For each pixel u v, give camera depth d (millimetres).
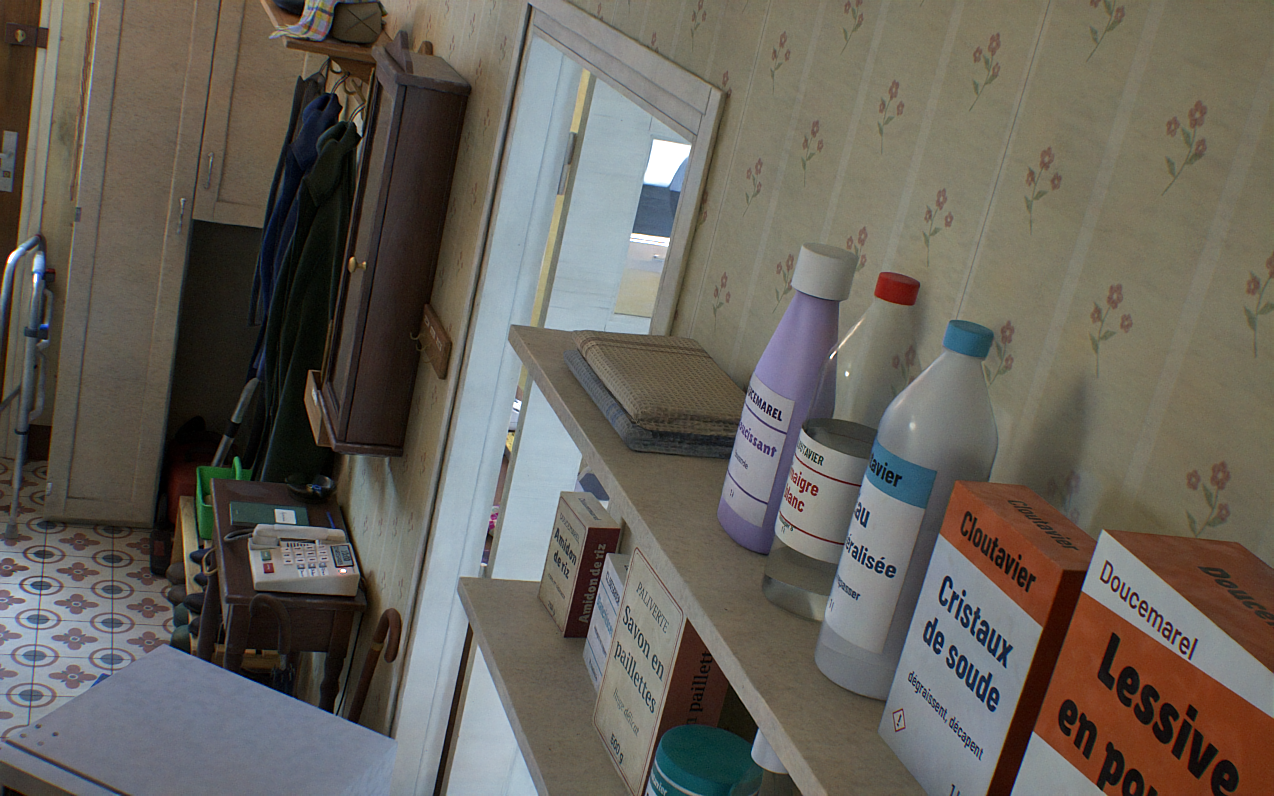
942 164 1318
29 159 5008
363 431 3145
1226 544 866
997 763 944
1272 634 756
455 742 3011
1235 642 738
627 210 2702
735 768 1375
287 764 2542
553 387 1605
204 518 4407
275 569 3261
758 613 1208
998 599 957
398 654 3007
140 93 4569
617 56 2129
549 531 2890
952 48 1321
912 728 1031
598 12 2255
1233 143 986
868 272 1421
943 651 1006
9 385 5254
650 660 1499
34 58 4903
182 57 4566
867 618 1097
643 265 5744
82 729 2509
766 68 1679
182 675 2721
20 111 4948
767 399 1288
